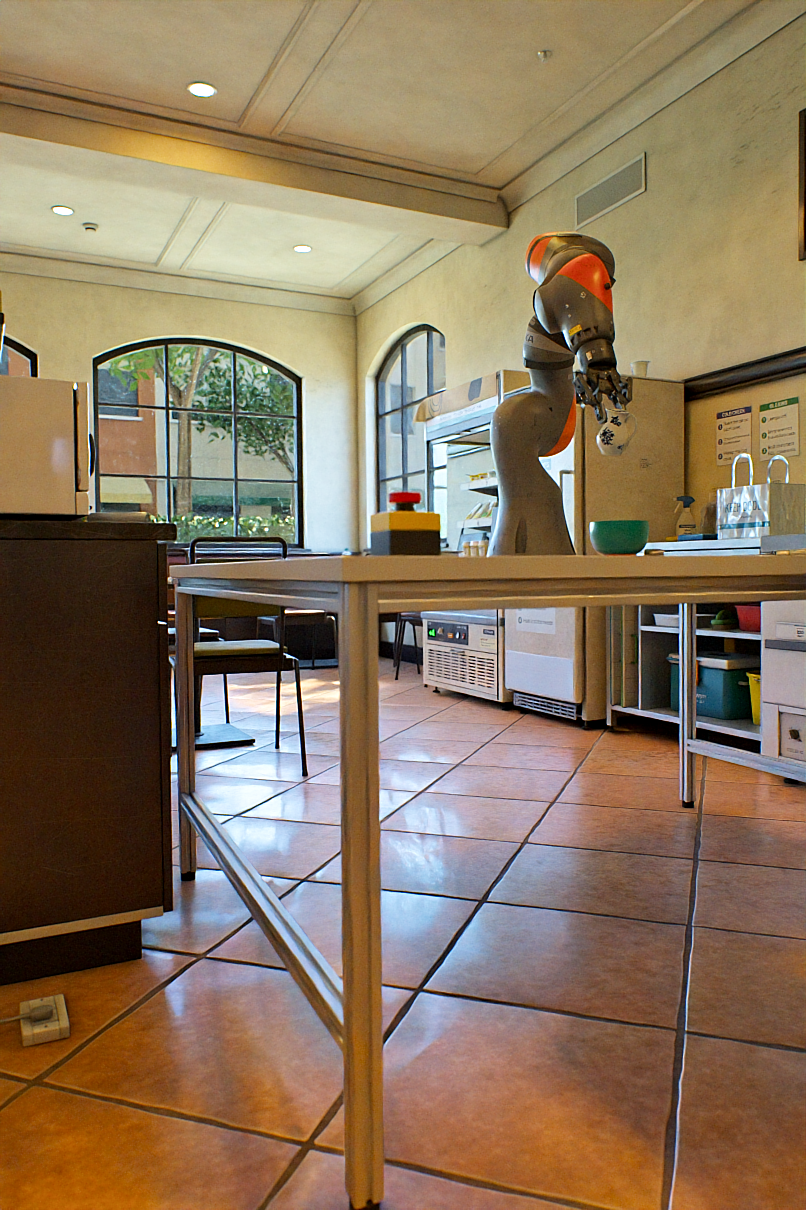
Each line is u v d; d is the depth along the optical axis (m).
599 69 4.357
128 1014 1.518
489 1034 1.438
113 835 1.694
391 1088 1.291
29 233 6.387
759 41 3.941
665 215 4.508
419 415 5.444
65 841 1.657
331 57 4.199
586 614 4.108
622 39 4.111
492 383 4.721
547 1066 1.344
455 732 4.110
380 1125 1.028
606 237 4.927
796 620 2.980
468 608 1.059
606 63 4.306
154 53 4.187
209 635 4.287
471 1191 1.075
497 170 5.450
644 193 4.644
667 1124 1.204
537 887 2.100
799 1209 1.041
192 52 4.182
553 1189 1.078
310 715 4.644
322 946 1.781
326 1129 1.198
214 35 4.051
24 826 1.625
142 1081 1.315
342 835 1.033
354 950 1.011
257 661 3.347
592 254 2.011
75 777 1.662
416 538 1.069
